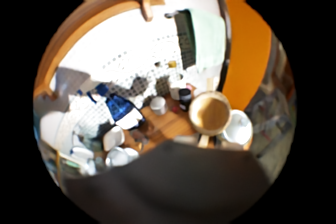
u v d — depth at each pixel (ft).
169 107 1.021
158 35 0.640
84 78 0.505
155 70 0.939
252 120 1.676
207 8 0.388
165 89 1.226
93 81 0.403
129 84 0.884
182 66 1.088
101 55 0.493
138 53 0.697
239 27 0.383
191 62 1.110
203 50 0.743
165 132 0.826
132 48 0.627
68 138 0.610
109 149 0.758
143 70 0.862
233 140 0.385
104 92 0.500
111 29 0.363
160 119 0.945
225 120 0.260
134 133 0.751
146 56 0.764
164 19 0.504
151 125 0.925
